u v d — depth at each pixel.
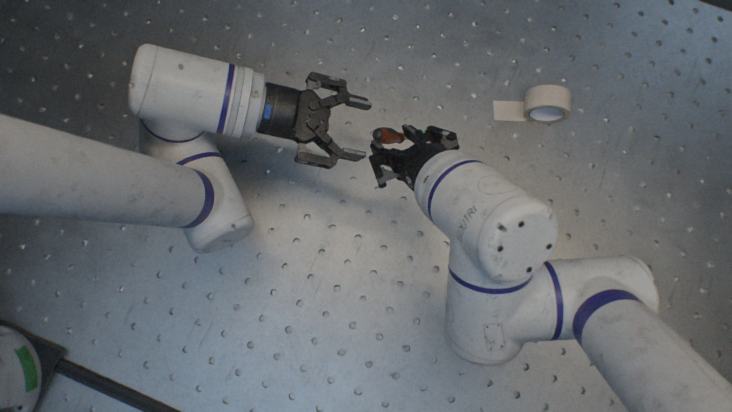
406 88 1.085
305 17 1.121
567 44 1.108
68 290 0.992
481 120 1.070
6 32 1.112
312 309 0.985
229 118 0.745
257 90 0.750
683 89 1.086
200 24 1.117
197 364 0.962
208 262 1.004
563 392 0.953
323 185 1.039
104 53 1.111
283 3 1.128
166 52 0.725
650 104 1.078
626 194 1.036
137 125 1.066
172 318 0.981
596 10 1.126
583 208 1.029
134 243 1.012
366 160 1.050
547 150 1.056
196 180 0.733
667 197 1.035
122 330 0.976
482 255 0.578
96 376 0.940
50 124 1.066
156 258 1.006
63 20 1.118
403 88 1.085
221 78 0.733
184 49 1.104
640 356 0.519
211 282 0.996
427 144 0.745
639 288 0.648
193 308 0.985
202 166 0.803
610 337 0.564
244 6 1.127
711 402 0.444
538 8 1.127
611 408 0.947
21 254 1.007
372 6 1.127
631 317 0.569
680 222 1.024
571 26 1.118
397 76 1.091
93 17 1.120
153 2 1.128
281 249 1.010
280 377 0.958
